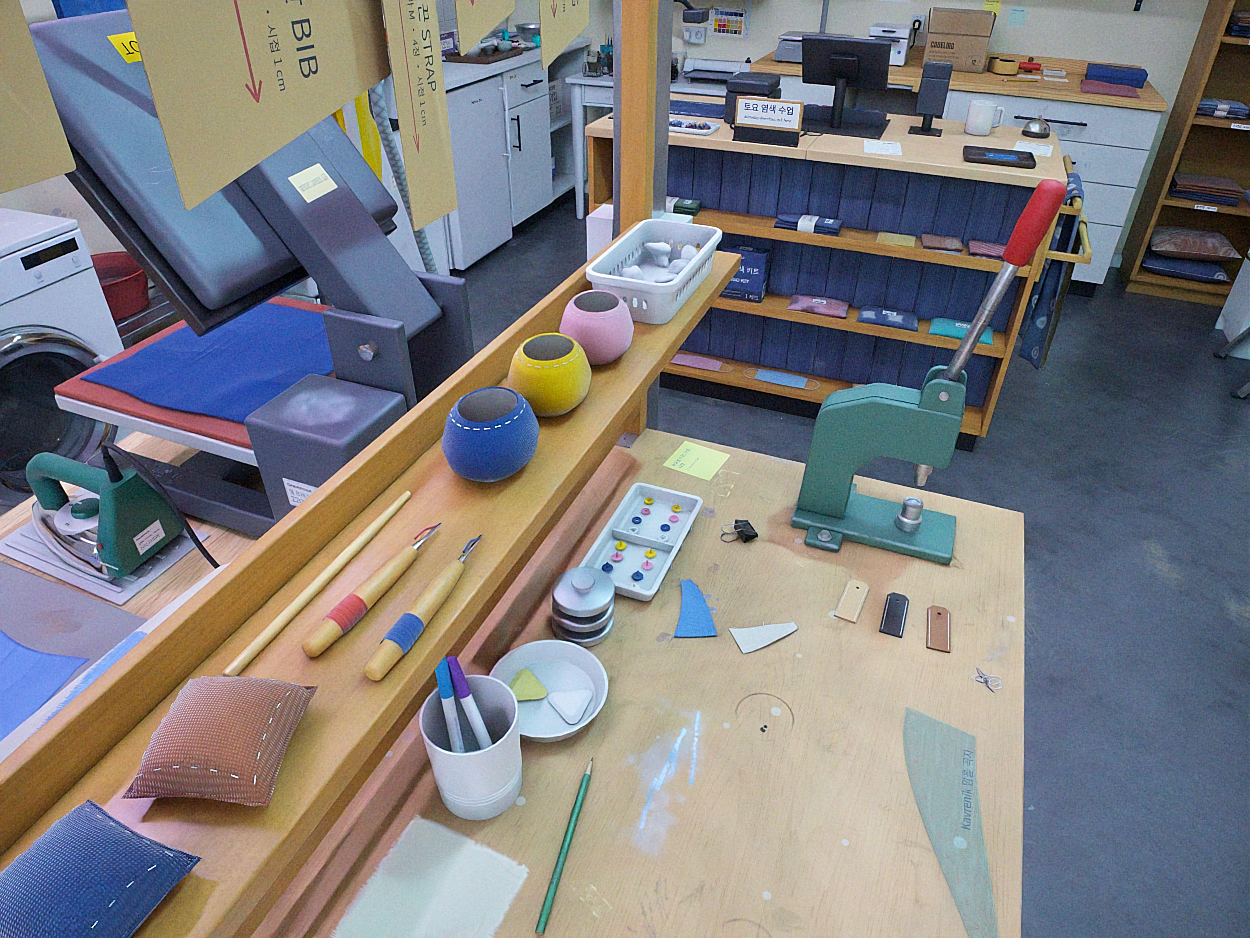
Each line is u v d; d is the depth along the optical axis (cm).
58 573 88.3
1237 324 318.9
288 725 42.6
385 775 75.3
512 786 71.6
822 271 261.9
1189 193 346.7
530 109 398.6
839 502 103.1
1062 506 238.9
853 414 95.6
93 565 86.4
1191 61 337.9
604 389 75.1
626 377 77.0
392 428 63.0
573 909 65.3
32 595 84.1
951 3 366.7
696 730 79.7
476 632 90.3
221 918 35.8
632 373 77.7
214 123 39.1
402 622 48.9
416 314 86.6
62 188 242.2
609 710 81.7
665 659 87.3
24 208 232.9
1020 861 68.5
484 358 72.7
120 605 84.5
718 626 91.3
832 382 279.6
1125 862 148.6
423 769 75.9
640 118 96.4
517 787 73.0
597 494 111.3
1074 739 171.6
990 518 107.3
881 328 249.1
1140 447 265.3
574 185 469.9
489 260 397.9
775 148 231.0
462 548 56.8
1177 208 373.9
